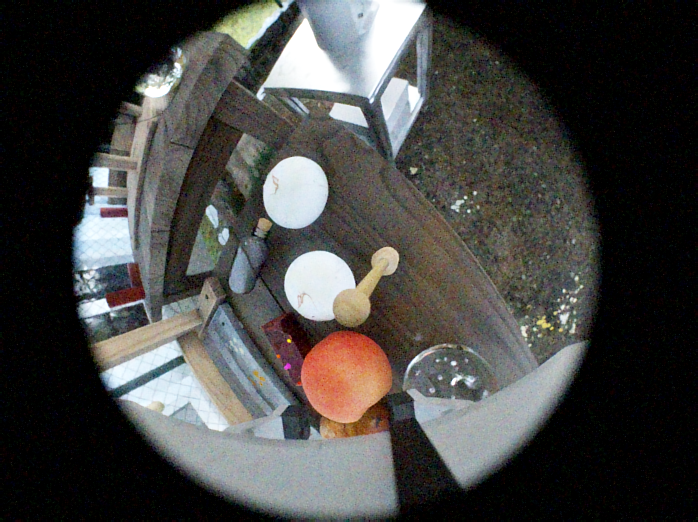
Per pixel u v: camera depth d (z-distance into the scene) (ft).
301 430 0.188
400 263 0.470
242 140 2.956
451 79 1.820
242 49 0.304
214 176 0.762
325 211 0.542
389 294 0.494
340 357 0.371
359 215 0.499
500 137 1.735
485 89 1.631
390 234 0.470
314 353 0.404
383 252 0.402
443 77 1.863
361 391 0.324
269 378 0.734
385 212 0.467
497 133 1.741
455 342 0.426
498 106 1.619
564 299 1.556
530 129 1.473
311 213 0.446
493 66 1.436
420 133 2.246
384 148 1.669
